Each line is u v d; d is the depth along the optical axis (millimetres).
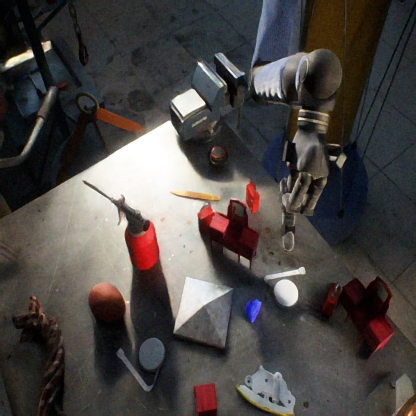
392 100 2406
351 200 1789
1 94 931
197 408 571
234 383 718
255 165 987
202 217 848
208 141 1024
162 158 1002
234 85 989
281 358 740
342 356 741
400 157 2168
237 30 2804
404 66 2574
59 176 1599
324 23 1502
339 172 1875
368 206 2000
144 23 2862
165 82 2519
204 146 1022
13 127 1891
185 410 696
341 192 1670
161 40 2752
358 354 742
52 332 727
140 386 717
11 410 697
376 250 1868
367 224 1944
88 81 2061
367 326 704
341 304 794
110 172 981
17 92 2016
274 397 693
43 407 670
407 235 1909
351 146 1953
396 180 2085
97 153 1683
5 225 902
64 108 1956
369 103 2395
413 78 2511
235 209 784
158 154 1010
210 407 630
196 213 913
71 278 831
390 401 690
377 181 2083
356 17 1466
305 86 731
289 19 1134
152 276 831
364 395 705
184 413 693
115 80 2535
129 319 783
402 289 1764
